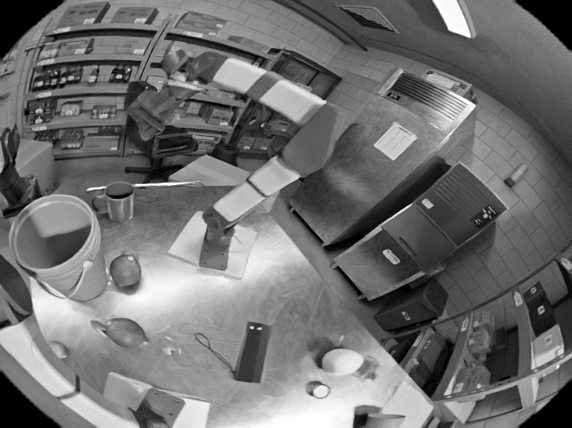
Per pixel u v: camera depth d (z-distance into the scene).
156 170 1.714
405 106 1.217
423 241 1.339
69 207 0.237
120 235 0.417
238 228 0.613
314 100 0.248
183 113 1.919
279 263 0.602
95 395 0.066
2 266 0.053
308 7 1.047
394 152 1.375
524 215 1.174
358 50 1.960
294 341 0.420
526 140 1.002
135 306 0.319
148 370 0.224
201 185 0.738
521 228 1.207
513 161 1.180
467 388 0.330
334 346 0.445
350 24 1.309
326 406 0.282
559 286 0.537
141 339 0.244
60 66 0.575
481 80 0.981
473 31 0.382
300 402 0.280
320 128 0.258
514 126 1.056
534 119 0.766
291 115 0.272
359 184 1.629
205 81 0.290
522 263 1.184
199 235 0.526
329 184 1.831
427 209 1.399
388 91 1.266
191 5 0.803
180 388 0.223
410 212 1.443
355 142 1.581
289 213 2.353
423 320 1.296
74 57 0.506
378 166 1.488
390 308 1.581
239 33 1.430
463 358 0.565
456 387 0.386
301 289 0.560
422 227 1.377
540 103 0.514
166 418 0.135
